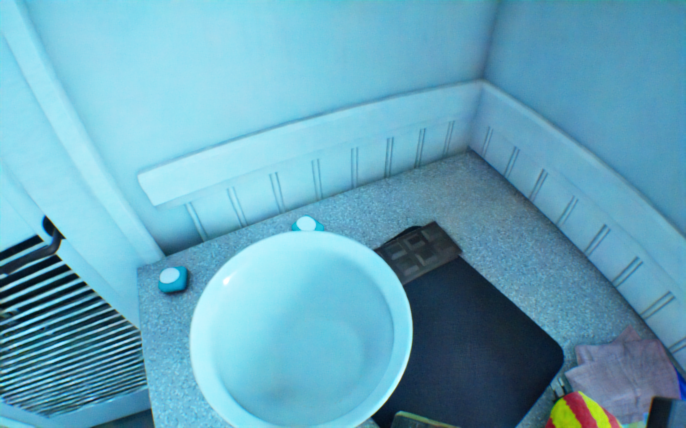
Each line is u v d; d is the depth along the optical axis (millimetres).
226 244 451
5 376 574
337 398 301
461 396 306
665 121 256
